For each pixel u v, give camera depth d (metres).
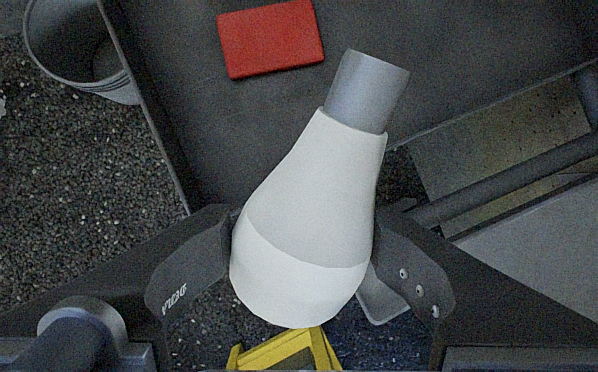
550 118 0.557
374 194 0.131
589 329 0.075
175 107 0.319
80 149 1.077
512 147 0.670
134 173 1.089
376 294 1.145
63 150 1.073
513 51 0.344
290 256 0.119
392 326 1.153
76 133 1.076
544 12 0.347
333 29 0.330
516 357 0.069
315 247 0.119
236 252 0.135
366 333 1.146
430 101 0.338
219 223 0.127
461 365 0.068
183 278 0.113
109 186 1.083
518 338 0.073
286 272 0.121
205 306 1.106
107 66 1.078
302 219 0.118
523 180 0.301
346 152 0.114
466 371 0.068
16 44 1.063
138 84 0.263
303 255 0.118
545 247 0.262
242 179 0.324
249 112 0.324
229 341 1.111
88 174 1.079
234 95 0.323
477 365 0.068
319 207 0.117
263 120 0.325
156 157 1.095
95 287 0.088
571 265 0.264
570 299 0.263
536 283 0.261
